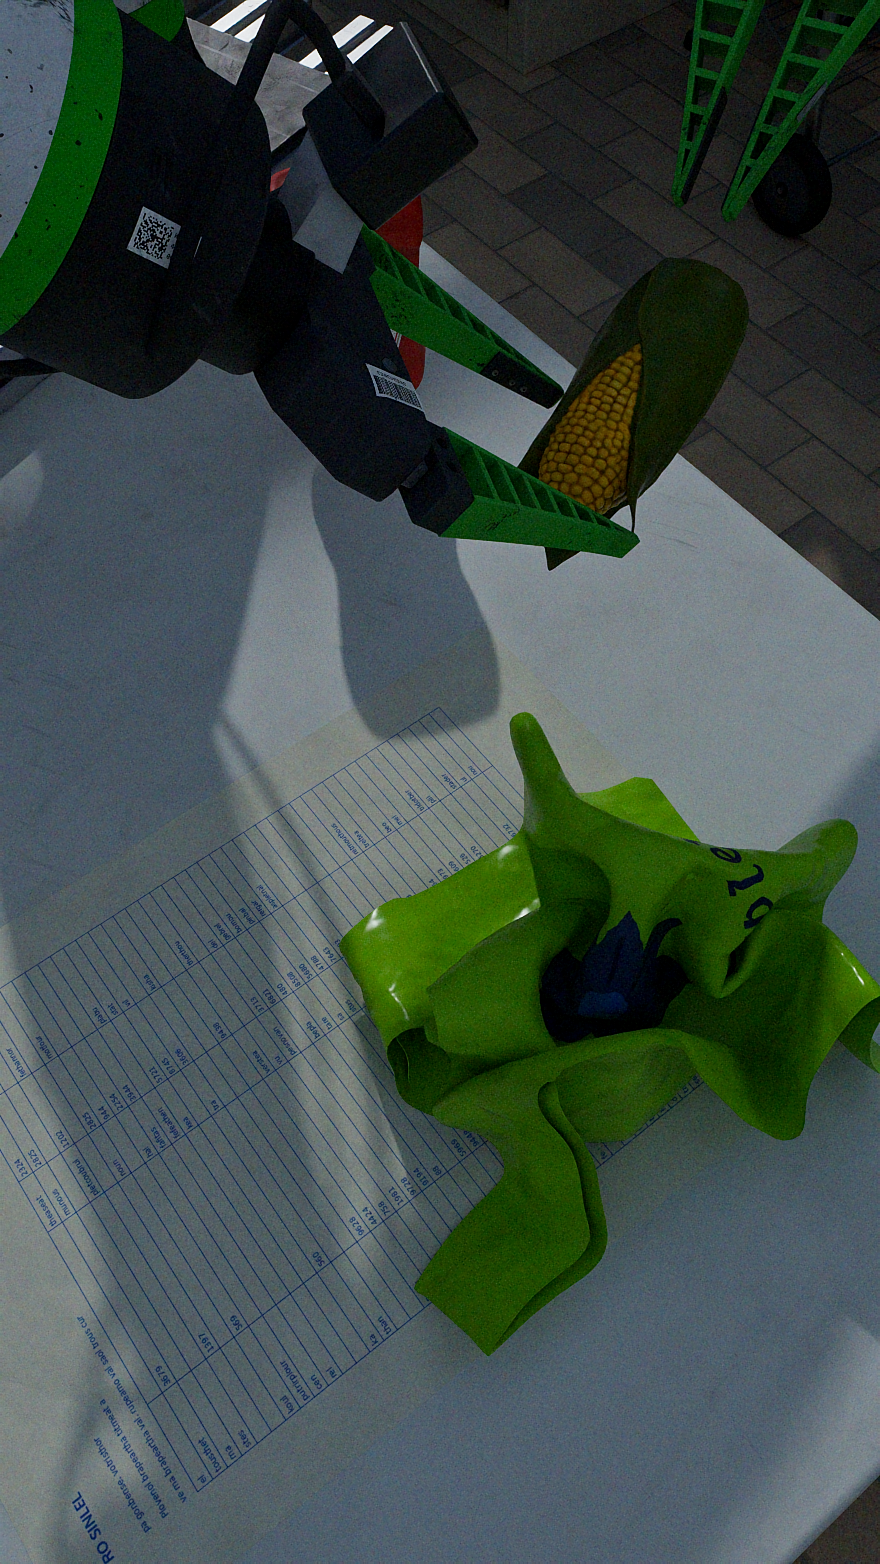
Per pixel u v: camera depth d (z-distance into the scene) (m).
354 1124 0.575
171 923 0.627
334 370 0.404
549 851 0.602
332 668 0.704
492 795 0.660
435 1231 0.551
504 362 0.542
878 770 0.664
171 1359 0.527
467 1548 0.492
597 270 1.988
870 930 0.619
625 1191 0.558
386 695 0.693
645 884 0.520
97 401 0.813
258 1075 0.588
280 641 0.714
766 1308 0.533
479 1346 0.502
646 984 0.564
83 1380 0.524
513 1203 0.552
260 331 0.407
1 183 0.321
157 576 0.739
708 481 0.769
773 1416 0.513
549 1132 0.499
